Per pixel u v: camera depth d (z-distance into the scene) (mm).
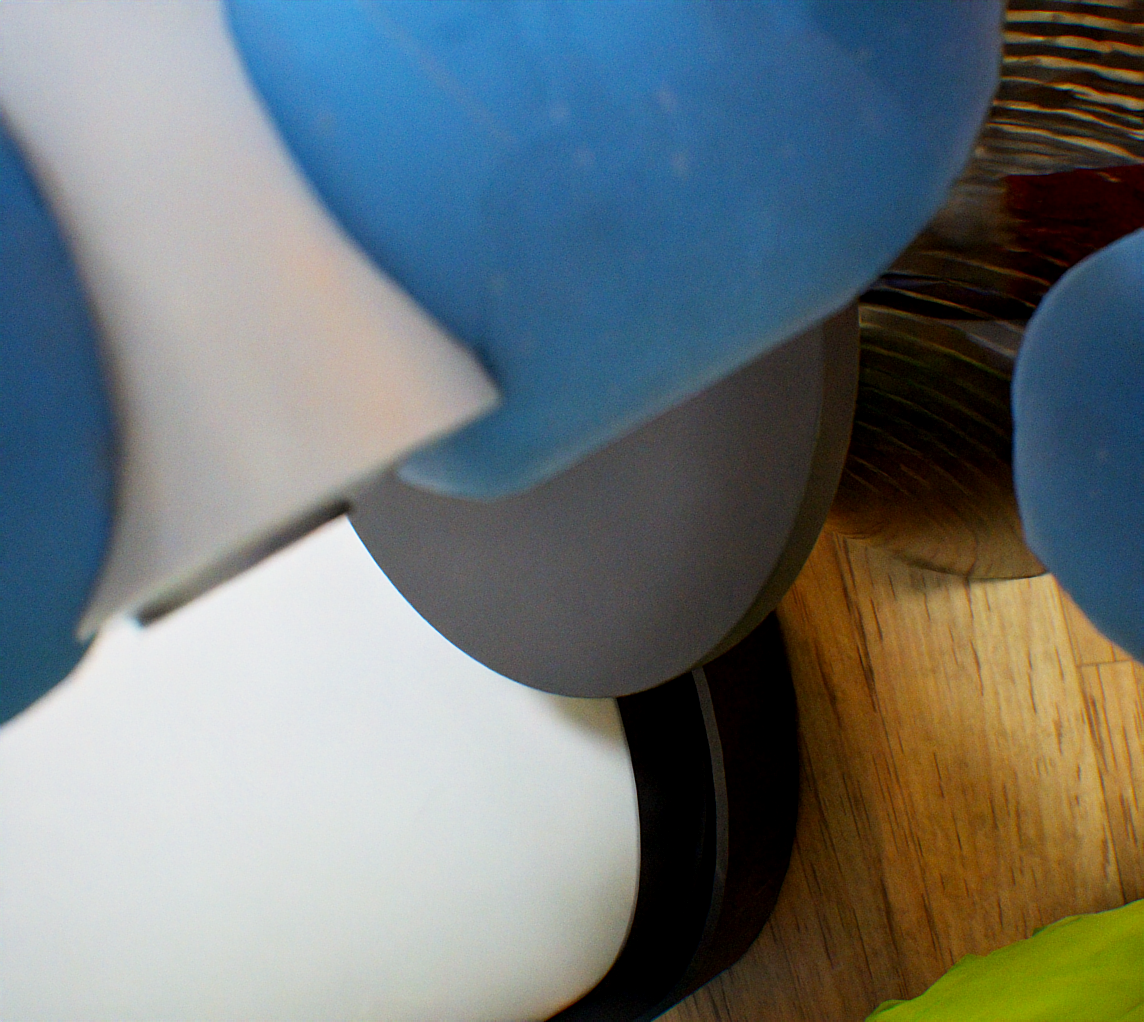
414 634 210
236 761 190
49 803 175
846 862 241
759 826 238
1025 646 199
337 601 208
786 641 239
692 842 250
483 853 211
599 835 226
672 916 255
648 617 130
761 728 233
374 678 205
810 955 256
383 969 204
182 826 184
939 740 217
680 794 238
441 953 210
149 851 180
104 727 183
